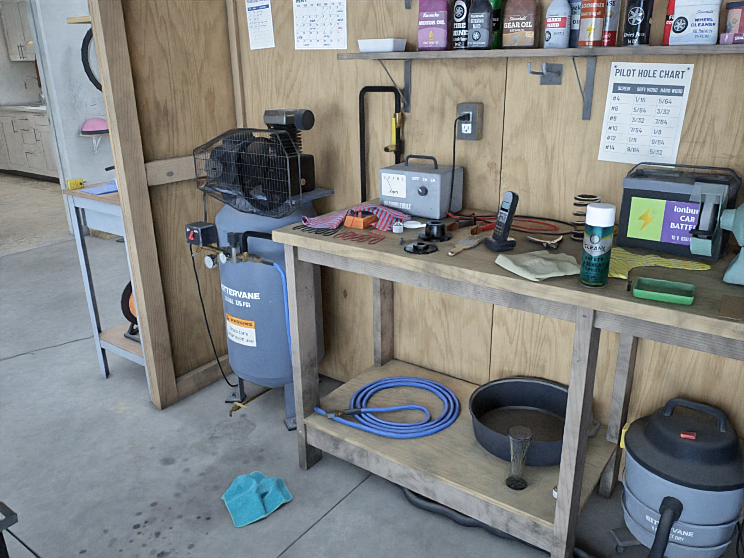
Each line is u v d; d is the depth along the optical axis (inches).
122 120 86.97
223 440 94.13
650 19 58.89
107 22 82.53
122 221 94.40
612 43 65.48
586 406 59.83
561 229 73.67
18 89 316.74
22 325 136.84
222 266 91.49
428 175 76.61
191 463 88.82
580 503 67.29
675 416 67.22
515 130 77.69
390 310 97.04
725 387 71.68
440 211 77.45
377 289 93.75
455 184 79.35
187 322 105.45
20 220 229.79
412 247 66.73
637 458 65.87
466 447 77.29
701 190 54.78
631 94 68.55
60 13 187.46
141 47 88.92
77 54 193.97
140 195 91.58
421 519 77.36
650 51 57.54
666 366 75.04
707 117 64.88
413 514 78.23
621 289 54.36
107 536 75.30
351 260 71.43
